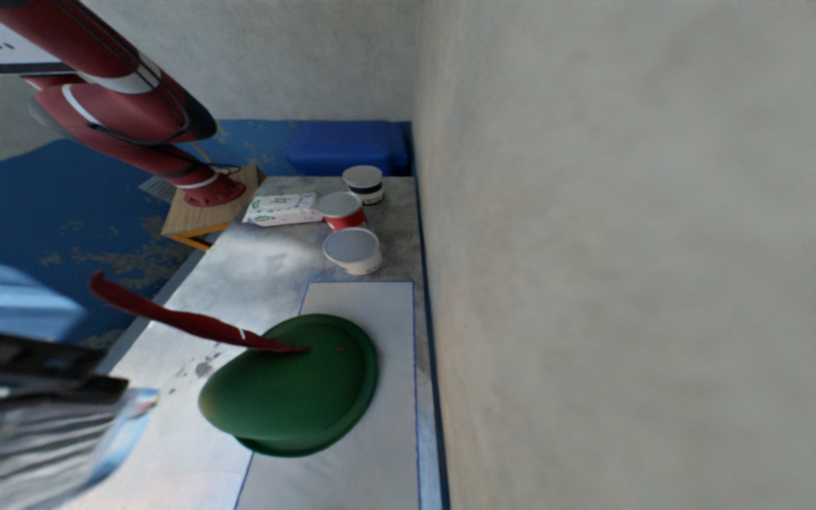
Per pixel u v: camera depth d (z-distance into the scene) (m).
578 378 0.064
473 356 0.156
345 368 0.276
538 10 0.081
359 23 0.701
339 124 0.913
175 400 0.286
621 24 0.051
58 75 0.364
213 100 0.939
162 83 0.270
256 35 0.728
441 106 0.277
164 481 0.237
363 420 0.273
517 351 0.097
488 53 0.128
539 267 0.081
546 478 0.078
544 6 0.078
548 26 0.076
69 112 0.352
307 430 0.236
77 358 0.119
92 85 0.354
